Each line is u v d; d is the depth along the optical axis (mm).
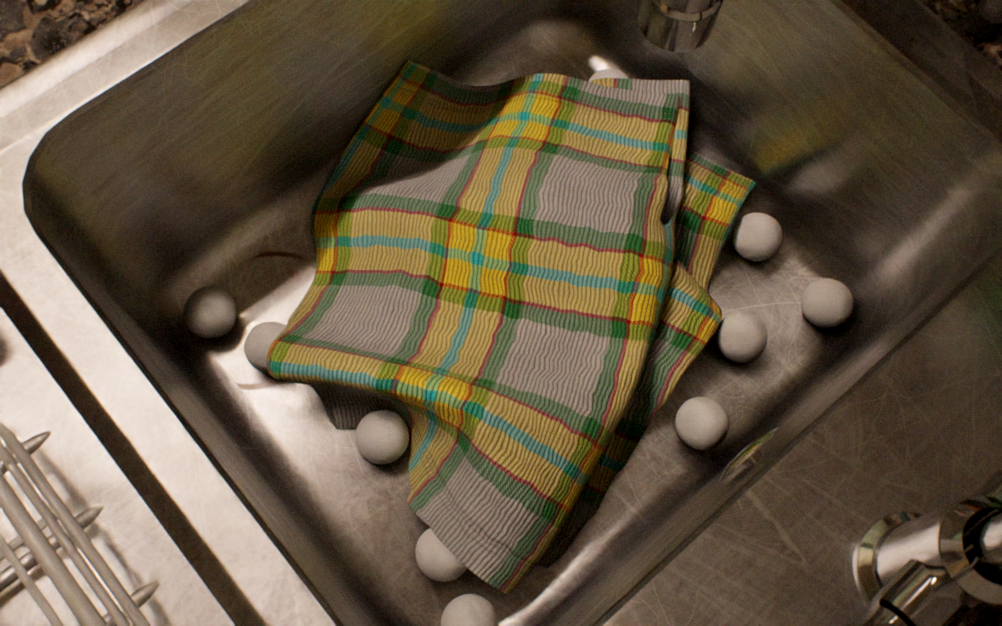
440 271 675
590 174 681
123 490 471
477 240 670
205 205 672
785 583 463
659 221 669
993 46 580
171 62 555
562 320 664
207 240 701
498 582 607
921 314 544
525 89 741
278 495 637
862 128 627
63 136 539
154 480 467
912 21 580
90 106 540
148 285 676
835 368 670
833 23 595
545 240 663
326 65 652
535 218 665
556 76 739
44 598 429
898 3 584
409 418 656
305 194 732
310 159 718
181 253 693
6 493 344
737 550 468
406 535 652
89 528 464
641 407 673
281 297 708
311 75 649
